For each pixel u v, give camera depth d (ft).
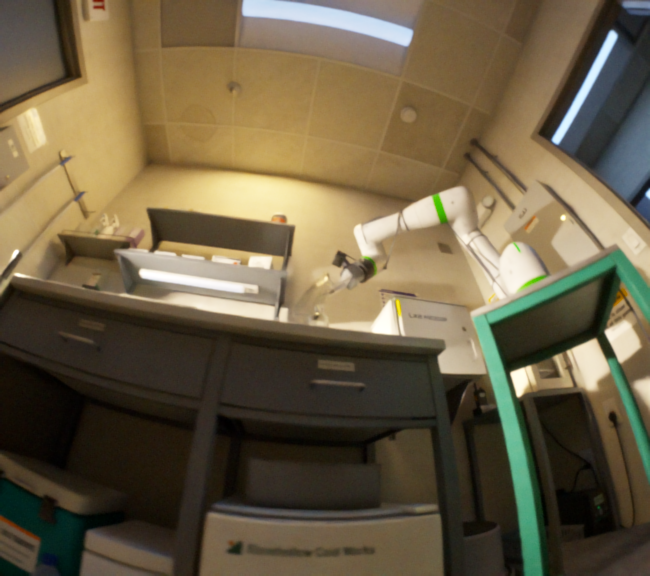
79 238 3.847
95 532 1.043
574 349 3.133
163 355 1.716
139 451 2.603
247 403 1.650
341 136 6.367
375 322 4.339
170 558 1.090
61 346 1.514
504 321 1.608
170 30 4.044
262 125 6.139
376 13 4.080
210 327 1.930
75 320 1.675
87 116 3.756
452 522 1.321
